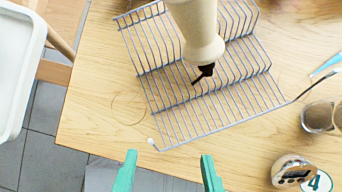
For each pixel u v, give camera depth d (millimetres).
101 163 549
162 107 420
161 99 392
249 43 405
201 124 415
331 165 398
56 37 504
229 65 386
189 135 417
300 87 399
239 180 411
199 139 415
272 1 400
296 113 401
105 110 428
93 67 428
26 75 376
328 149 397
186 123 417
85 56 429
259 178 408
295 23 397
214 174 201
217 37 317
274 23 400
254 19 403
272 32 401
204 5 249
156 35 418
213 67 359
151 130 422
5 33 395
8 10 382
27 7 408
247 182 410
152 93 399
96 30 426
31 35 391
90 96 430
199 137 380
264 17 402
